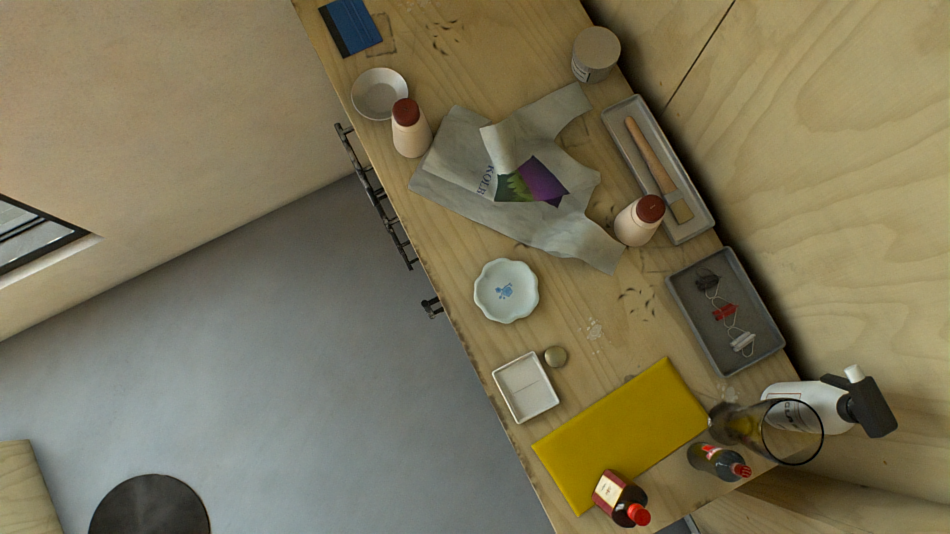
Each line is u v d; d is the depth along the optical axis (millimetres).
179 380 1824
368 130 1005
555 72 1024
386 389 1822
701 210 981
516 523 1760
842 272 771
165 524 1730
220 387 1821
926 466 790
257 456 1788
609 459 917
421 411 1812
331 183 1929
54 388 1818
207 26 1086
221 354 1837
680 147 1013
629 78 1067
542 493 911
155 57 1095
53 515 1741
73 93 1079
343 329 1852
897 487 875
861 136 639
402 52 1029
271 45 1212
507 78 1022
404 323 1856
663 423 926
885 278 704
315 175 1828
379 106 1008
